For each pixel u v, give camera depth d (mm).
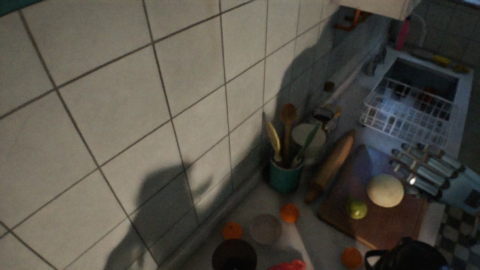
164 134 505
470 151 1832
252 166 900
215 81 558
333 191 909
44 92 307
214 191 761
